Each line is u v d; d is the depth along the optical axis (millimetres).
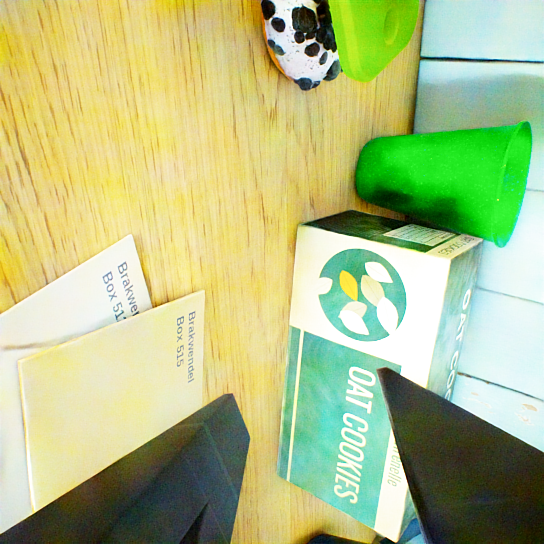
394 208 400
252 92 287
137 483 63
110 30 209
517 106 421
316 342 369
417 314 321
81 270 223
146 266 255
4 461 215
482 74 426
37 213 203
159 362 273
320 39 269
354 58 163
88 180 217
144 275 255
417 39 439
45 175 201
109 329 241
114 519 56
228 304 316
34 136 194
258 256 329
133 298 251
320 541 511
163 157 247
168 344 276
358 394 358
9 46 179
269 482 417
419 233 357
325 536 520
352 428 367
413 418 63
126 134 227
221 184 284
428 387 333
